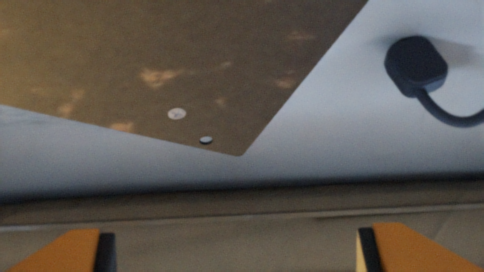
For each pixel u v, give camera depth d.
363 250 0.174
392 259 0.168
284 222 0.655
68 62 0.423
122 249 0.642
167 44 0.421
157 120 0.450
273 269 0.642
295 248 0.649
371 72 0.622
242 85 0.440
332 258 0.647
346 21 0.421
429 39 0.608
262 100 0.447
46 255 0.171
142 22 0.412
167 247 0.646
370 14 0.591
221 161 0.663
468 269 0.165
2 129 0.627
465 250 0.652
